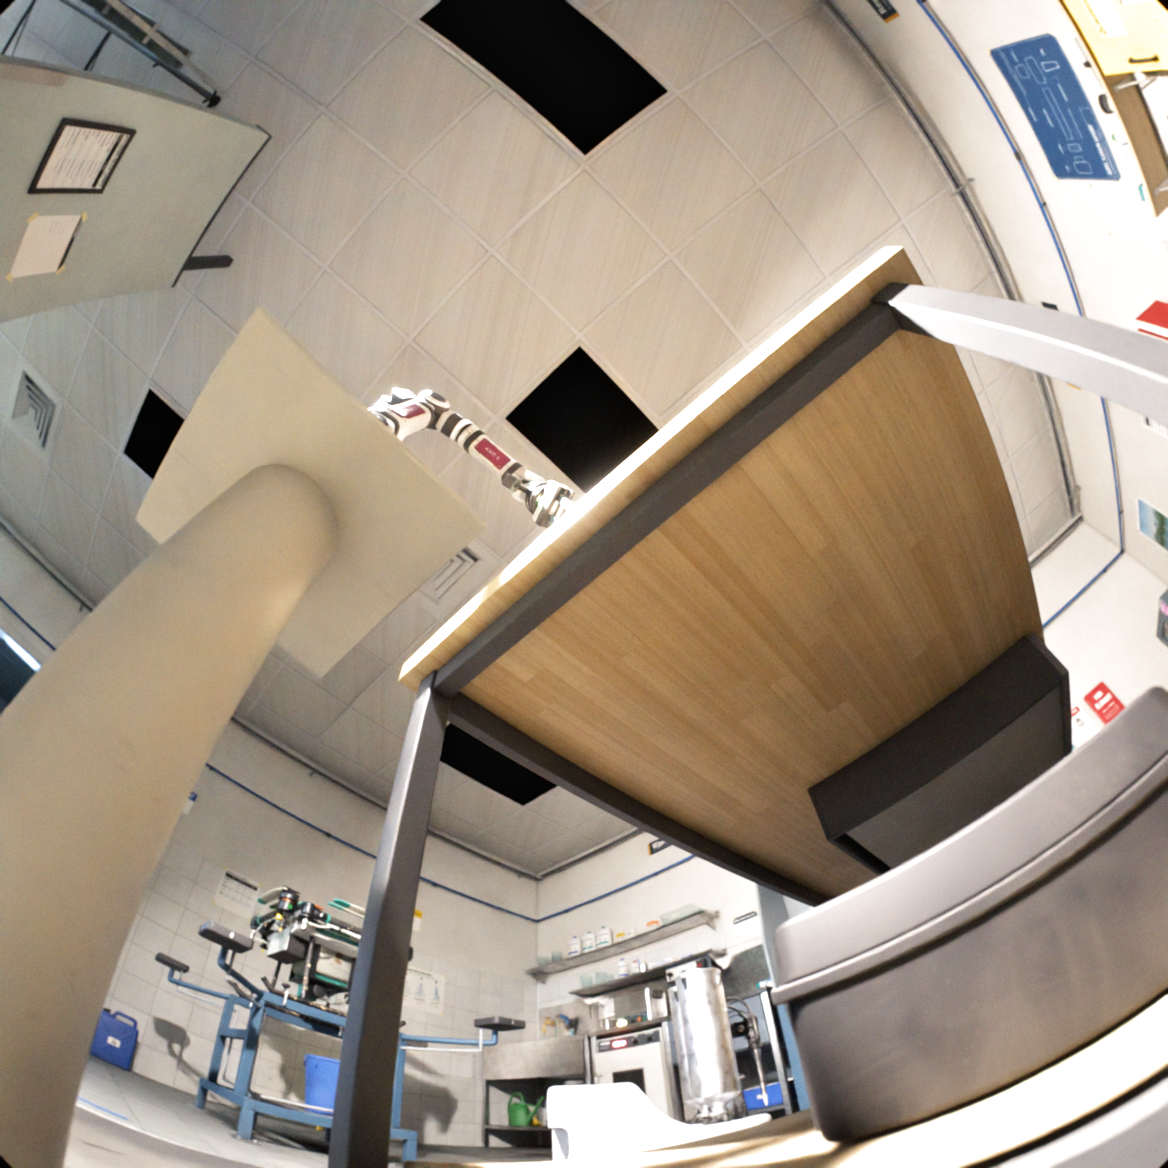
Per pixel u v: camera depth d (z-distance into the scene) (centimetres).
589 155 187.8
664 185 197.7
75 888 14.9
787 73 161.7
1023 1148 8.3
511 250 212.6
